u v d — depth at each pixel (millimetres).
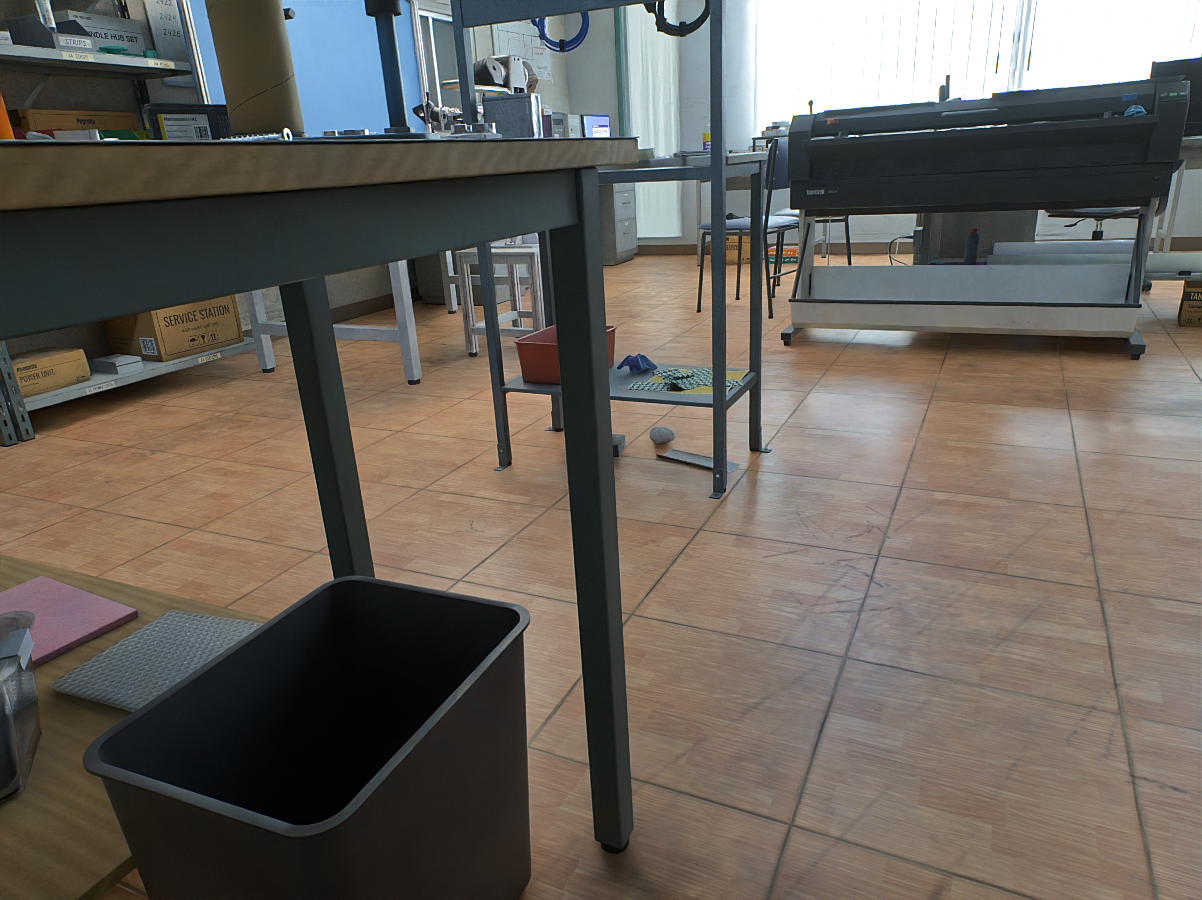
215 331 3564
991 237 4307
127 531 2092
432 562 1832
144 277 392
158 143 357
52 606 1301
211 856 702
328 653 1005
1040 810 1078
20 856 840
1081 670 1348
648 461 2358
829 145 3204
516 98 2071
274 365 3688
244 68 609
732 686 1352
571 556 1822
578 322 813
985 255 4346
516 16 1934
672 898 979
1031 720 1240
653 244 7088
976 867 1000
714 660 1423
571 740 1249
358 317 4925
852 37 5870
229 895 715
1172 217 4982
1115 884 971
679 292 5160
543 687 1377
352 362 3783
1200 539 1746
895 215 6199
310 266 483
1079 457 2210
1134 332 3209
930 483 2098
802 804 1105
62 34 2884
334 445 1023
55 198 320
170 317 3376
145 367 3301
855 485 2112
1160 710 1249
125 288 384
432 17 5336
